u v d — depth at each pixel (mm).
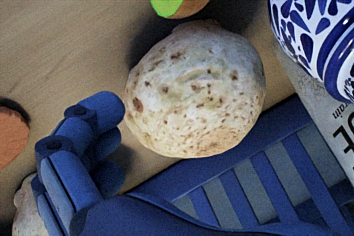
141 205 170
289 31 388
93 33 479
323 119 513
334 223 598
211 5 504
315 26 369
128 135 614
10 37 450
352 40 352
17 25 444
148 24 494
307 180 625
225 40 463
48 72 496
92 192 188
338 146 498
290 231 155
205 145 471
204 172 674
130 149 636
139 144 635
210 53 452
